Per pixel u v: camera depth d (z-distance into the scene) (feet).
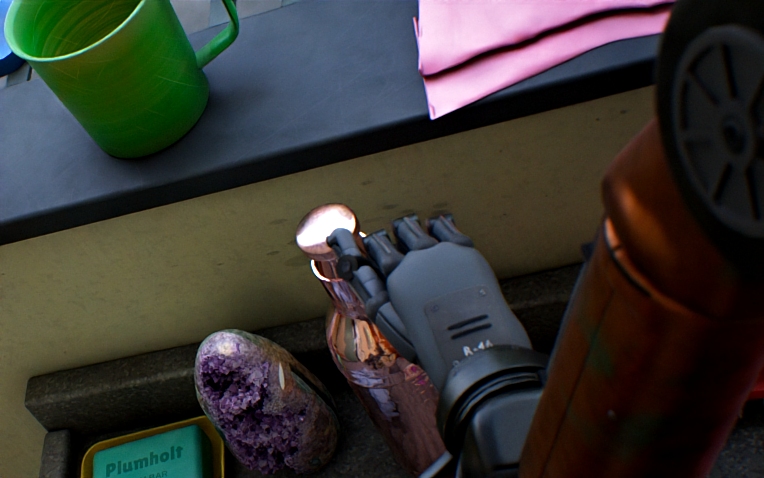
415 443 3.662
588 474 2.011
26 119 4.022
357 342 3.444
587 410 1.964
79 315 4.150
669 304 1.738
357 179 3.646
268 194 3.714
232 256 3.904
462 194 3.651
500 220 3.708
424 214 3.717
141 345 4.228
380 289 2.730
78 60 3.474
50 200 3.794
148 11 3.486
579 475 2.029
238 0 8.925
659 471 1.956
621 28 3.302
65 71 3.511
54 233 3.899
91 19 3.804
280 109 3.626
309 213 3.336
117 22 3.823
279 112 3.621
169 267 3.960
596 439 1.963
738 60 1.421
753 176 1.443
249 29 3.842
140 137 3.677
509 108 3.371
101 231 3.876
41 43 3.729
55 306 4.130
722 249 1.526
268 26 3.817
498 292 2.628
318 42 3.703
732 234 1.505
